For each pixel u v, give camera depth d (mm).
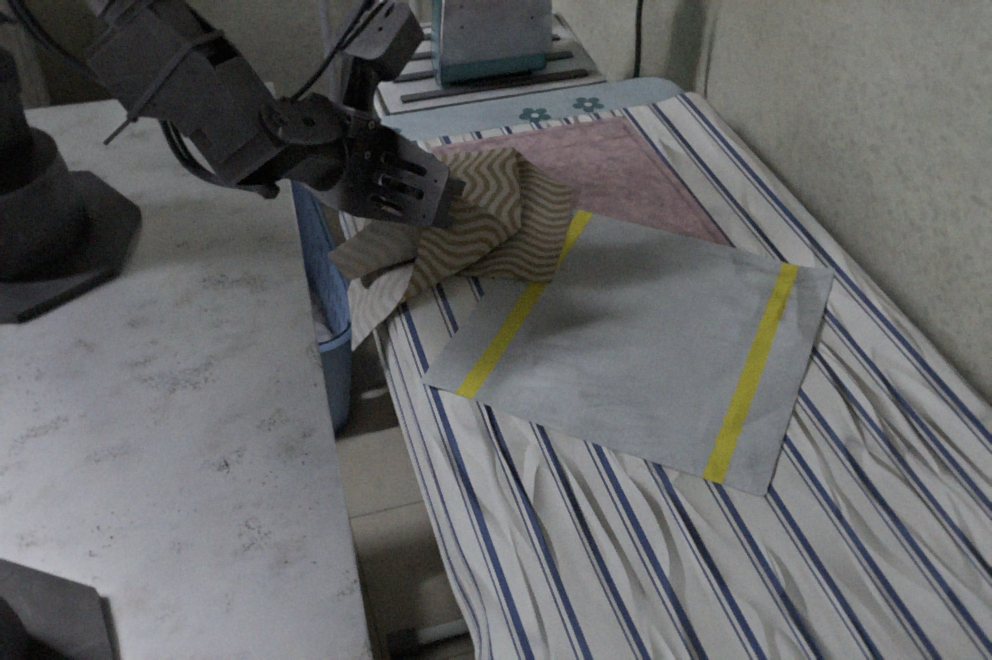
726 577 586
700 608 570
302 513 649
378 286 792
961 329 763
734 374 708
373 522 1742
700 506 624
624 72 1288
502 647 563
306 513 649
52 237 819
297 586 608
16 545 631
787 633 558
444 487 651
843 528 612
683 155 927
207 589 606
